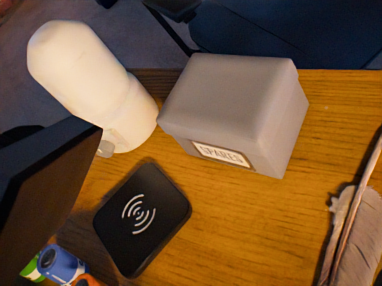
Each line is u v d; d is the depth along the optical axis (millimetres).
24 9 3035
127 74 514
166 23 1052
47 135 71
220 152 410
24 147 63
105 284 379
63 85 436
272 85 381
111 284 406
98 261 429
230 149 390
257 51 910
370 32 849
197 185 432
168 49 1887
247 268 355
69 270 404
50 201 70
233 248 371
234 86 403
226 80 414
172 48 1877
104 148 479
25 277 442
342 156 379
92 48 441
